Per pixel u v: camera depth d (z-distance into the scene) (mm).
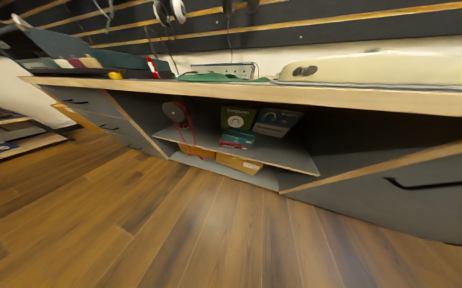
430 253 433
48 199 594
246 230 488
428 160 173
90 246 434
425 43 335
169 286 354
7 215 524
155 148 661
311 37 391
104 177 729
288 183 527
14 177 717
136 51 660
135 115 467
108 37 647
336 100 136
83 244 439
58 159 876
